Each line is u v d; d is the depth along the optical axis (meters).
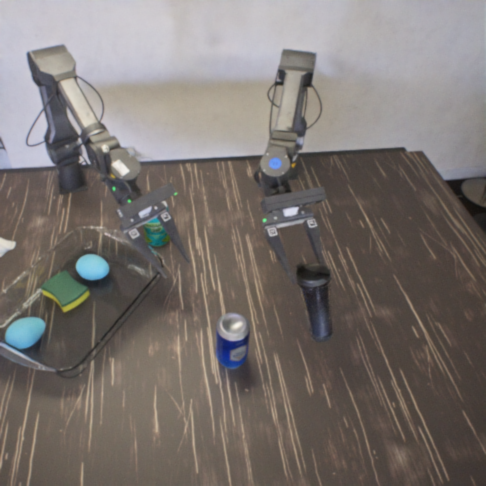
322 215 1.379
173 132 2.459
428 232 1.346
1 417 0.919
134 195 0.969
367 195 1.454
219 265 1.224
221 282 1.183
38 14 1.984
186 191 1.431
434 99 2.569
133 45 2.130
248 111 2.444
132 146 2.475
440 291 1.193
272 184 0.979
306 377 1.007
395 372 1.025
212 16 2.098
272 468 0.873
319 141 2.639
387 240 1.316
